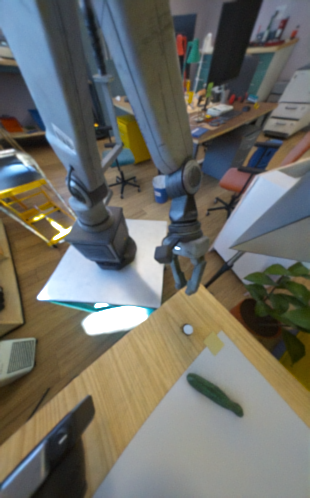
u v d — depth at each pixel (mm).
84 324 1101
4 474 307
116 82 2983
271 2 2973
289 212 175
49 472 200
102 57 461
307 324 507
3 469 310
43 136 3107
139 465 297
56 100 191
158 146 159
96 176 291
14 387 931
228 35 1359
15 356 881
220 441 310
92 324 1099
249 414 328
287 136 2919
